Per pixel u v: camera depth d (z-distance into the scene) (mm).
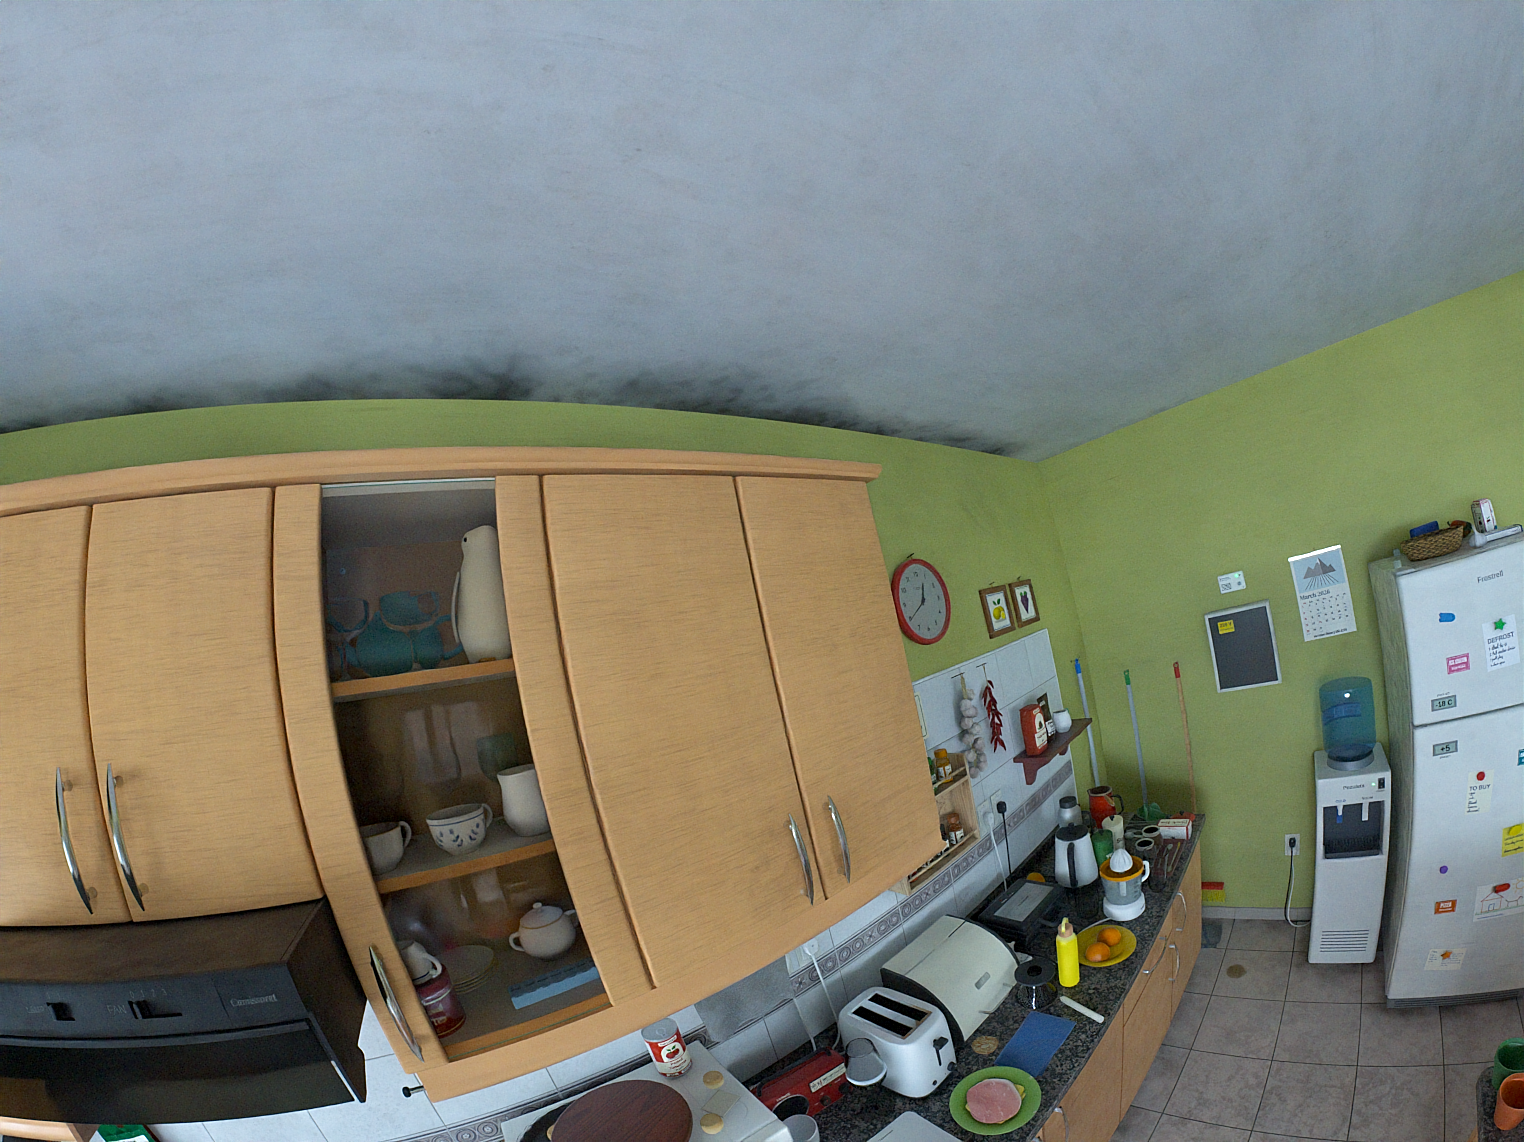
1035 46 397
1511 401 758
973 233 772
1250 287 970
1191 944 1397
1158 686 2114
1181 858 1363
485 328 723
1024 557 2179
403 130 335
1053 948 1179
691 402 1208
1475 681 719
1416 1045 515
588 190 530
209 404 531
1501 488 848
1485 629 699
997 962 1086
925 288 927
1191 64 382
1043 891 1369
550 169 476
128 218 181
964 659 1722
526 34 294
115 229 175
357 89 259
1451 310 889
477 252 561
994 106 498
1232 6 273
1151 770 2135
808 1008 1023
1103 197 681
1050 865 1665
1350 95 333
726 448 1299
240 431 580
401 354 692
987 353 1250
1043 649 2095
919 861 982
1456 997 520
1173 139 529
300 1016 218
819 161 576
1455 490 1015
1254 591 1745
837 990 1086
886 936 1226
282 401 639
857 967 1142
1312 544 1531
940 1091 772
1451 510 1037
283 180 299
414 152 368
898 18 365
